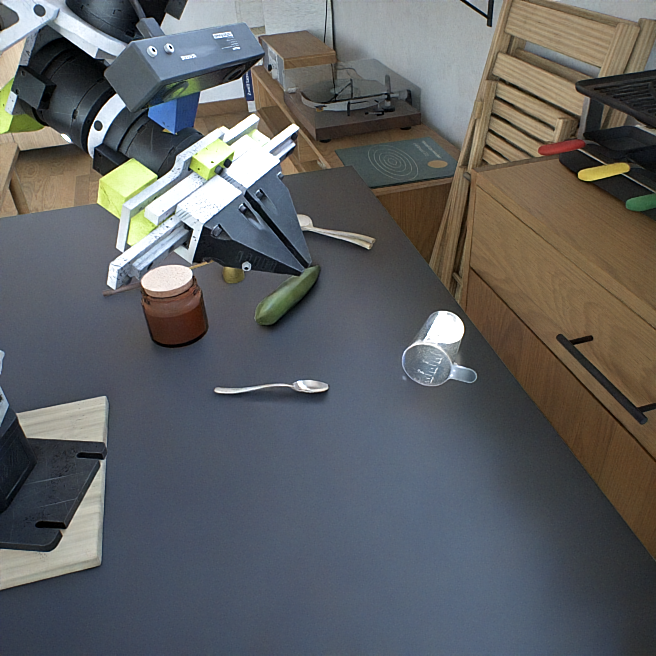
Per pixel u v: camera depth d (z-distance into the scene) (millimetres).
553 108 1337
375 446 681
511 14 1468
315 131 2000
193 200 398
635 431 749
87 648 518
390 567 563
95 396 772
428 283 939
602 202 887
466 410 718
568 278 815
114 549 593
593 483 626
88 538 587
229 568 571
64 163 3438
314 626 523
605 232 817
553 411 922
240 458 677
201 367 806
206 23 3692
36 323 908
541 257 866
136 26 372
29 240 1122
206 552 586
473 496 621
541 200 902
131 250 372
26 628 535
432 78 2120
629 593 532
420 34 2138
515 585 543
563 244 810
